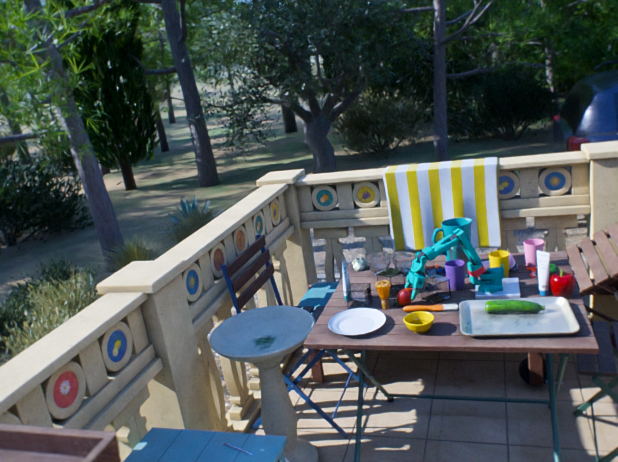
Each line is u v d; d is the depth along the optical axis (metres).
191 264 2.428
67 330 1.802
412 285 2.251
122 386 1.933
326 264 3.656
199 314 2.441
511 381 2.845
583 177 3.045
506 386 2.811
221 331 2.391
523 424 2.526
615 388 2.671
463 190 3.199
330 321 2.075
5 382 1.528
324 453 2.538
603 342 2.200
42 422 1.611
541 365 2.693
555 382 2.181
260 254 3.090
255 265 2.758
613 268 2.556
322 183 3.441
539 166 3.055
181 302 2.214
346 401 2.891
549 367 2.201
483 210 3.210
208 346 2.549
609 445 2.327
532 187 3.136
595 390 2.679
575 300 1.991
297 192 3.552
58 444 0.757
